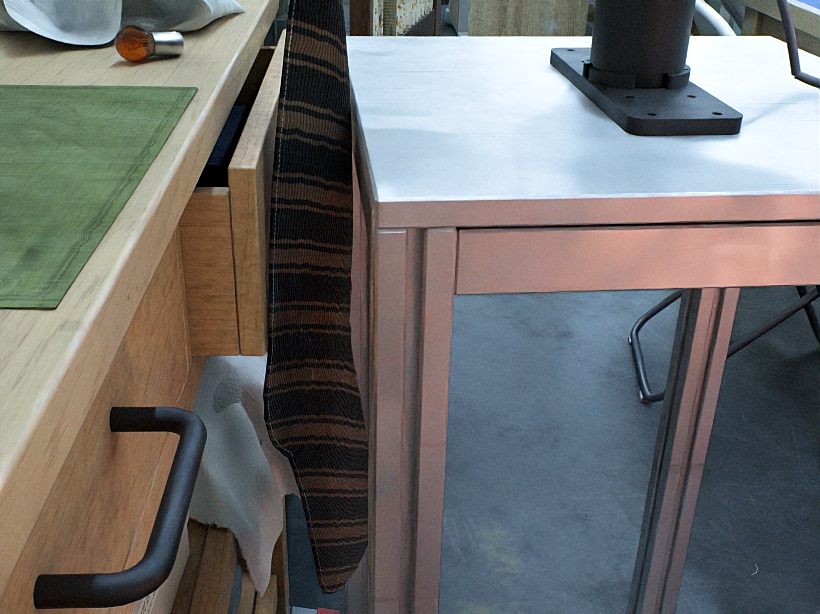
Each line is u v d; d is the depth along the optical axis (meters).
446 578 1.458
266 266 0.587
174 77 0.580
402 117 0.567
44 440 0.251
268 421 0.607
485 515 1.595
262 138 0.576
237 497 0.831
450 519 1.584
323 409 0.670
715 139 0.539
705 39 0.806
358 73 0.667
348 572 0.779
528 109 0.589
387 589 0.552
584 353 2.103
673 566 1.051
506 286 0.471
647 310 2.301
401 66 0.690
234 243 0.546
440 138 0.529
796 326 2.243
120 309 0.330
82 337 0.287
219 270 0.555
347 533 0.755
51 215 0.369
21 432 0.239
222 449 0.836
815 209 0.467
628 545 1.536
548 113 0.582
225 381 0.854
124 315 0.335
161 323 0.489
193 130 0.481
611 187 0.461
